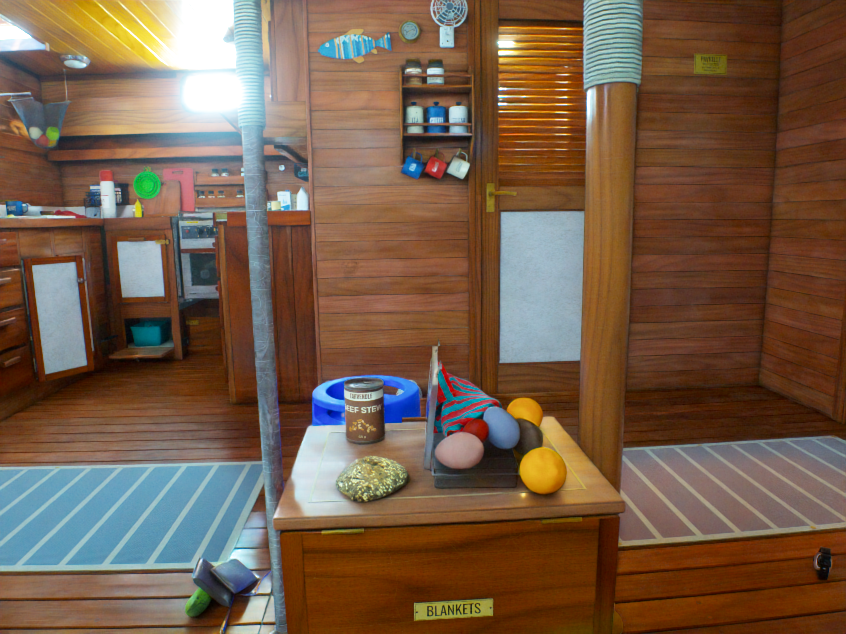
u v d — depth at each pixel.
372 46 2.639
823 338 2.573
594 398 1.148
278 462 1.148
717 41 2.754
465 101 2.719
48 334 2.951
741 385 3.060
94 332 3.518
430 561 0.861
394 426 1.208
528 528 0.864
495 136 2.758
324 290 2.818
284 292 2.808
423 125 2.607
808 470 2.001
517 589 0.880
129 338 3.974
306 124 2.689
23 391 2.816
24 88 3.672
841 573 1.407
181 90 3.934
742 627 1.234
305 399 2.902
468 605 0.876
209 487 1.961
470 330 2.892
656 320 2.965
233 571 1.397
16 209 3.155
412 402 1.499
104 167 4.139
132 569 1.480
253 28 1.005
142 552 1.561
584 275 1.140
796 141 2.706
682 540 1.588
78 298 3.076
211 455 2.244
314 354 2.868
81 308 3.090
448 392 1.042
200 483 1.991
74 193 4.152
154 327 3.837
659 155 2.826
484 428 0.947
